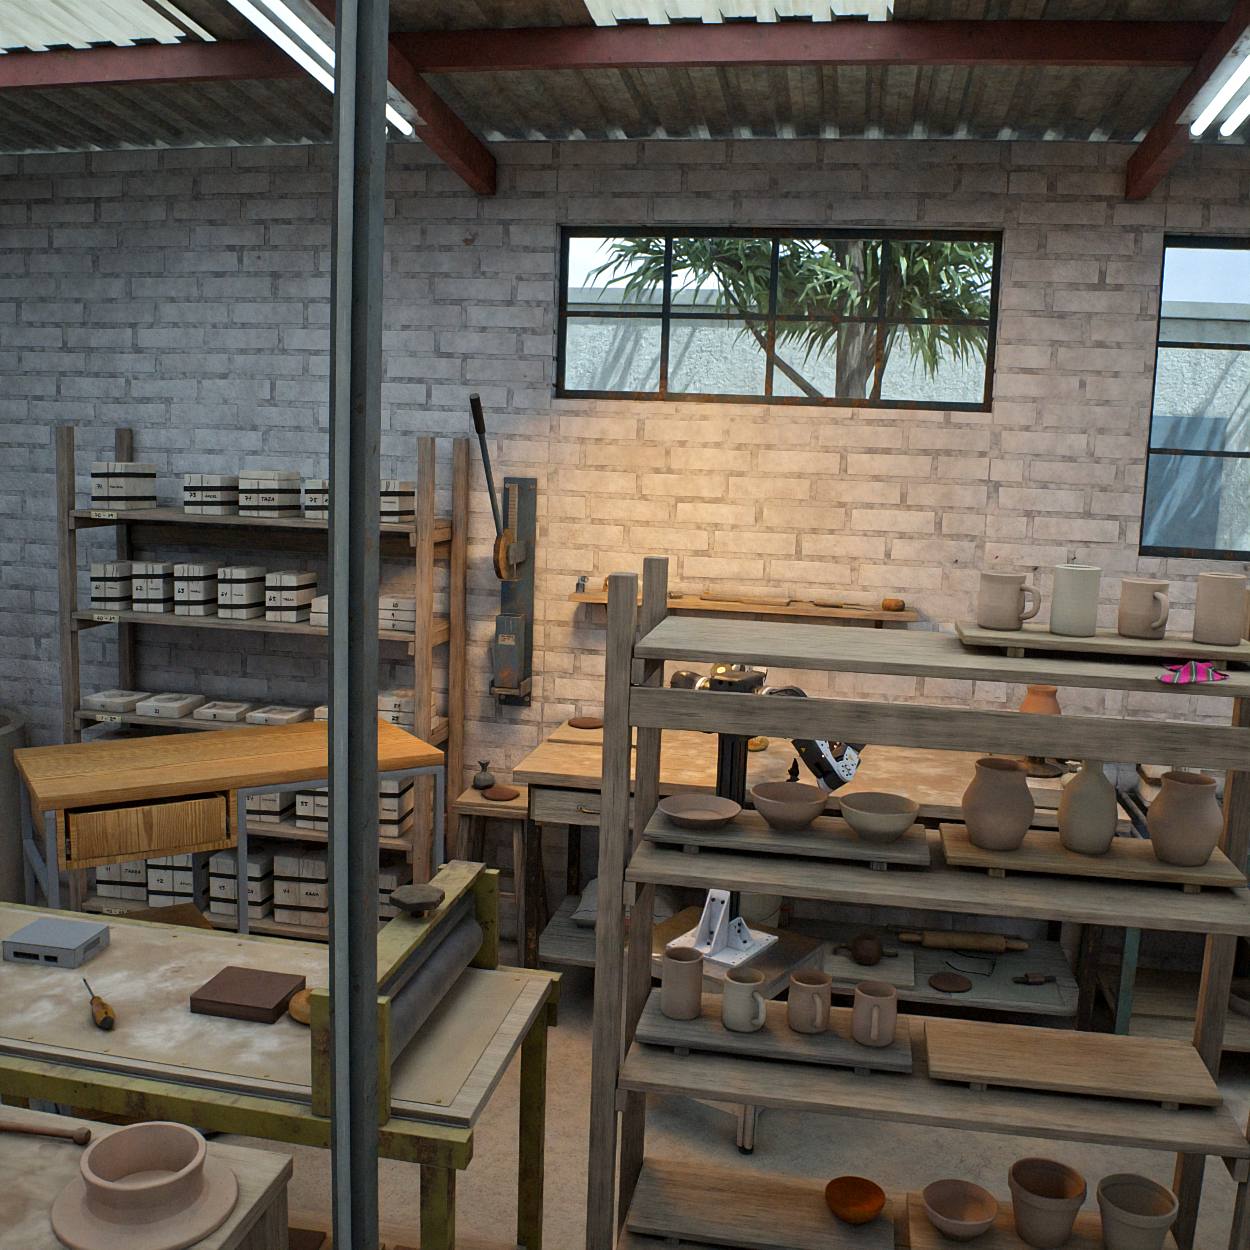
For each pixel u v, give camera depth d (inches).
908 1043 89.86
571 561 168.99
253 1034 80.63
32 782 114.07
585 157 161.51
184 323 174.94
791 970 127.90
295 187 169.24
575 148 161.59
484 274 166.08
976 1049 89.16
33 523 183.48
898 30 122.17
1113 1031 139.83
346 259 57.66
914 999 142.78
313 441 173.56
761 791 91.88
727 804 92.12
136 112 161.63
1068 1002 141.56
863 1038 89.16
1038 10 117.70
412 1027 76.88
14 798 175.95
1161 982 155.06
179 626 181.23
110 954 91.93
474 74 143.74
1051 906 79.47
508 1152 123.59
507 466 169.05
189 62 136.07
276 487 161.10
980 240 156.51
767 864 86.09
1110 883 84.19
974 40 120.98
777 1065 88.84
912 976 146.18
